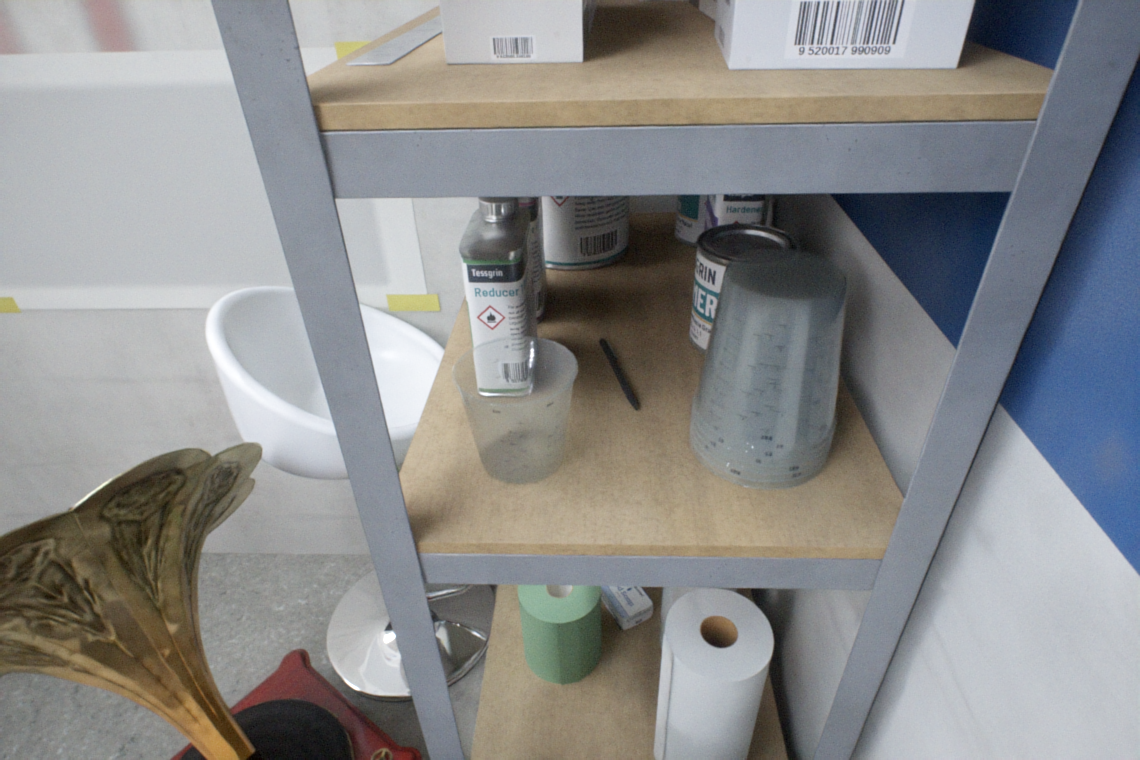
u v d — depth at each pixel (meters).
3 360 1.411
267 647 1.506
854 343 0.765
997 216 0.487
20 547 0.707
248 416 1.002
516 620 1.131
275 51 0.338
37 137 1.140
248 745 0.860
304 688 1.225
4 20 1.040
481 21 0.425
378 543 0.544
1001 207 0.482
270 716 1.168
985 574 0.503
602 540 0.544
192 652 0.866
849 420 0.663
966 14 0.374
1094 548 0.391
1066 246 0.414
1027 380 0.453
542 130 0.358
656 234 1.059
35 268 1.282
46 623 0.769
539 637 0.982
